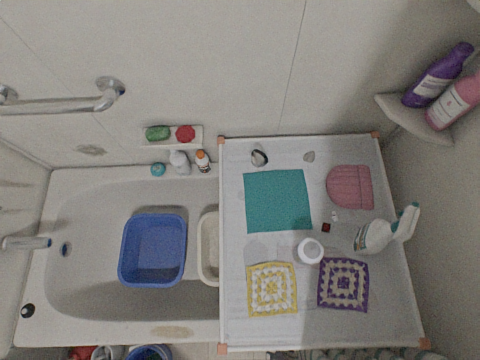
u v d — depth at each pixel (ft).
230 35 2.020
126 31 1.963
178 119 3.046
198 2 1.774
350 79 2.508
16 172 3.543
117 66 2.277
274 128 3.287
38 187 3.917
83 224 4.388
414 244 3.147
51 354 4.105
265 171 3.117
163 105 2.797
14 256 3.468
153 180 4.126
